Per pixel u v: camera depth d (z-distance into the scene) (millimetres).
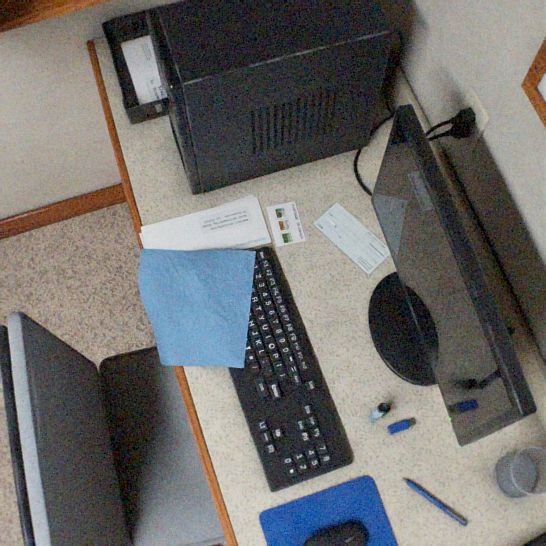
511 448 1166
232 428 1178
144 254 1302
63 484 1071
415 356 1216
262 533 1109
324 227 1328
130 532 1391
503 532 1109
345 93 1190
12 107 1625
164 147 1398
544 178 975
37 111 1672
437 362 1090
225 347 1210
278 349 1217
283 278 1288
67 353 1287
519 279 1149
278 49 1049
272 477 1130
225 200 1351
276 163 1336
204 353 1220
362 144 1379
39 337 1164
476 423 972
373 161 1389
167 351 1234
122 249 2136
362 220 1337
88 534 1120
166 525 1389
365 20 1074
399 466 1154
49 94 1631
